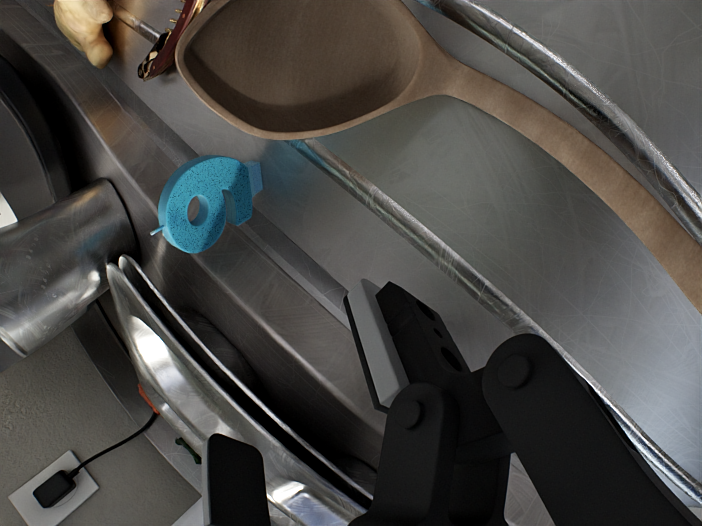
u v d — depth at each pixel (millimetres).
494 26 123
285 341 222
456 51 140
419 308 87
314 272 260
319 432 255
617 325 155
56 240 215
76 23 236
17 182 260
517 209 161
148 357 313
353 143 191
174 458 547
